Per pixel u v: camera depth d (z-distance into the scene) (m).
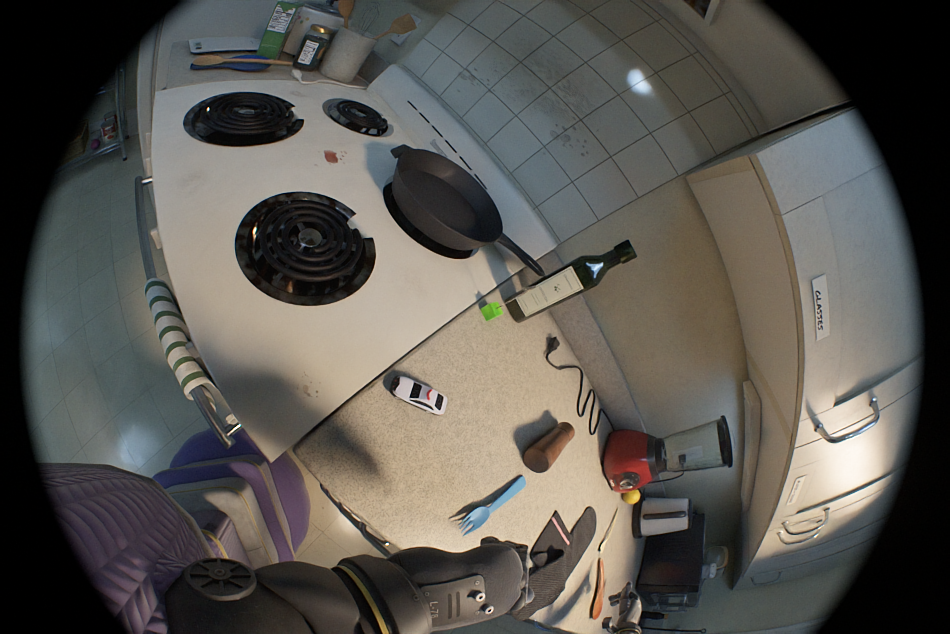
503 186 0.510
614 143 0.369
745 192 0.155
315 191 0.292
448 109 0.483
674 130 0.284
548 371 0.544
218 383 0.160
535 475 0.405
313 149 0.305
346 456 0.226
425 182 0.448
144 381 0.436
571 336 0.651
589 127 0.374
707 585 0.532
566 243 0.554
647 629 0.528
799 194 0.082
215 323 0.170
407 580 0.085
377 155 0.410
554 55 0.298
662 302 0.493
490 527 0.305
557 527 0.390
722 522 0.632
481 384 0.393
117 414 0.304
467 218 0.501
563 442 0.414
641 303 0.524
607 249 0.509
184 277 0.150
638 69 0.240
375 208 0.364
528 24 0.262
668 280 0.461
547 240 0.533
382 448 0.256
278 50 0.225
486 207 0.523
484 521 0.294
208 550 0.061
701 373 0.502
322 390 0.234
